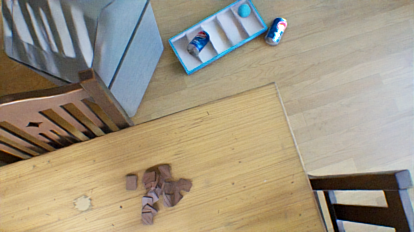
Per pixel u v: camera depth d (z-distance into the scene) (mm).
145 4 1454
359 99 2050
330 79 2061
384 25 2091
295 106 2046
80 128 1243
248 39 2054
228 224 1240
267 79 2062
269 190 1251
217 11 2101
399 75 2063
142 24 1524
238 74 2065
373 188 1117
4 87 2059
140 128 1272
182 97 2052
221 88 2057
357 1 2106
